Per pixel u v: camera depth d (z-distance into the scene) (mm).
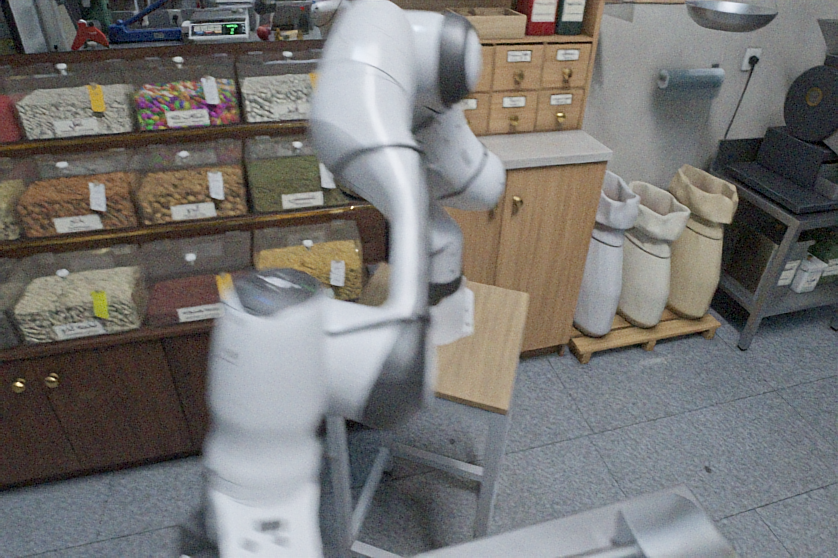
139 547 1543
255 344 339
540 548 637
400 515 1652
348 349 426
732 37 2164
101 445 1625
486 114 1799
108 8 1545
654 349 2318
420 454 1675
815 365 2247
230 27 1659
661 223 2063
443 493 1719
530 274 1957
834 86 1940
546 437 1913
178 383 1579
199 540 408
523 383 2135
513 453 1853
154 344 1487
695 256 2225
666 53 2125
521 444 1885
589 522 666
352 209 1660
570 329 2170
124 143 1576
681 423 1974
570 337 2272
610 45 2045
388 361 421
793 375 2194
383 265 1357
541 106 1837
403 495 1710
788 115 2143
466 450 1860
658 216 2060
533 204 1797
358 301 1229
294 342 347
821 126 2009
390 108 505
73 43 1566
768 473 1793
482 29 1670
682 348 2326
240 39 1684
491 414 987
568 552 633
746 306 2263
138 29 1594
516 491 1729
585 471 1795
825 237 2331
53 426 1541
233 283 367
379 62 510
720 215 2103
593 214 1888
